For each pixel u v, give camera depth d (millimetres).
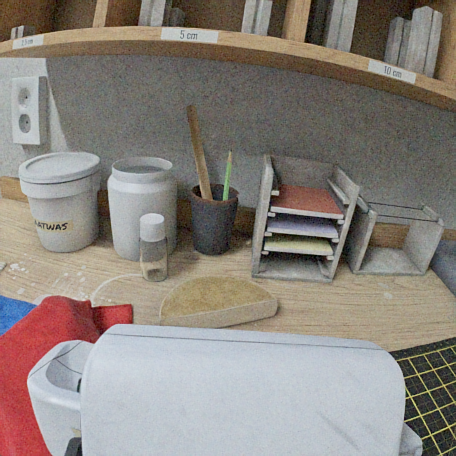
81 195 340
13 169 432
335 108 445
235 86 421
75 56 370
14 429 85
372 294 391
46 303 184
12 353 131
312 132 459
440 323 338
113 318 264
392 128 463
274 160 432
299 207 363
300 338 53
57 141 424
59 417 66
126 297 304
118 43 255
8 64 348
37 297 254
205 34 242
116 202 338
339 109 446
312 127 455
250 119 443
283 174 442
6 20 221
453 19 281
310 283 399
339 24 275
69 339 171
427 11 267
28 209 427
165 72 402
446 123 464
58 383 82
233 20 374
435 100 356
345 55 260
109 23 237
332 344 52
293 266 421
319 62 273
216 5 362
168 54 363
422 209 476
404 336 312
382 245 538
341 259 475
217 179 479
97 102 408
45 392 69
